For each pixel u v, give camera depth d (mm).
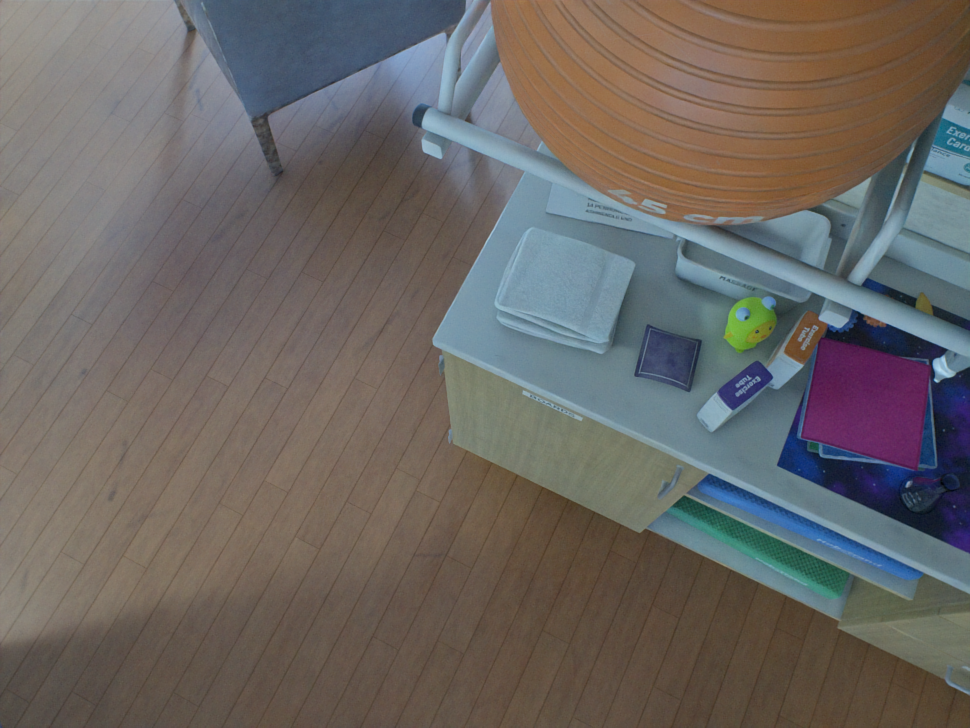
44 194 2565
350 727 2040
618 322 1486
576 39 662
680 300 1501
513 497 2240
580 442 1657
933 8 609
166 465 2268
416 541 2198
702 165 687
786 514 1697
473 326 1483
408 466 2269
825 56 607
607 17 636
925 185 1364
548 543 2198
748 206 738
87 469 2263
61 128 2650
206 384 2350
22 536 2199
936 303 1501
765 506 1703
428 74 2727
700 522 2044
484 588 2157
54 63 2739
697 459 1399
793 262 867
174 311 2428
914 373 1444
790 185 704
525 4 695
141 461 2271
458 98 968
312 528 2209
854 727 2043
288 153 2619
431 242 2510
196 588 2154
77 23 2798
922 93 658
